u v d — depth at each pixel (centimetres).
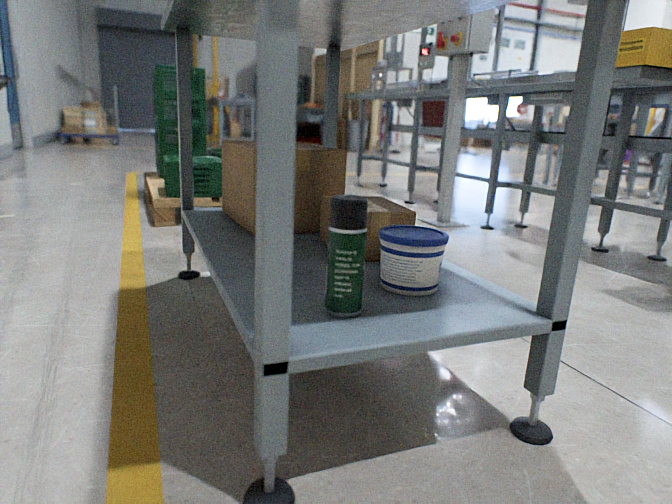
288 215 60.6
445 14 112.8
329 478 78.2
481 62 1924.1
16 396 96.0
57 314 134.9
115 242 211.5
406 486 77.4
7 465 77.5
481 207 356.8
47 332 123.9
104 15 1394.1
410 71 393.1
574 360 123.3
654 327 147.5
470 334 77.6
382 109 987.1
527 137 286.6
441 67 1862.3
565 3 2014.2
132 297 149.9
